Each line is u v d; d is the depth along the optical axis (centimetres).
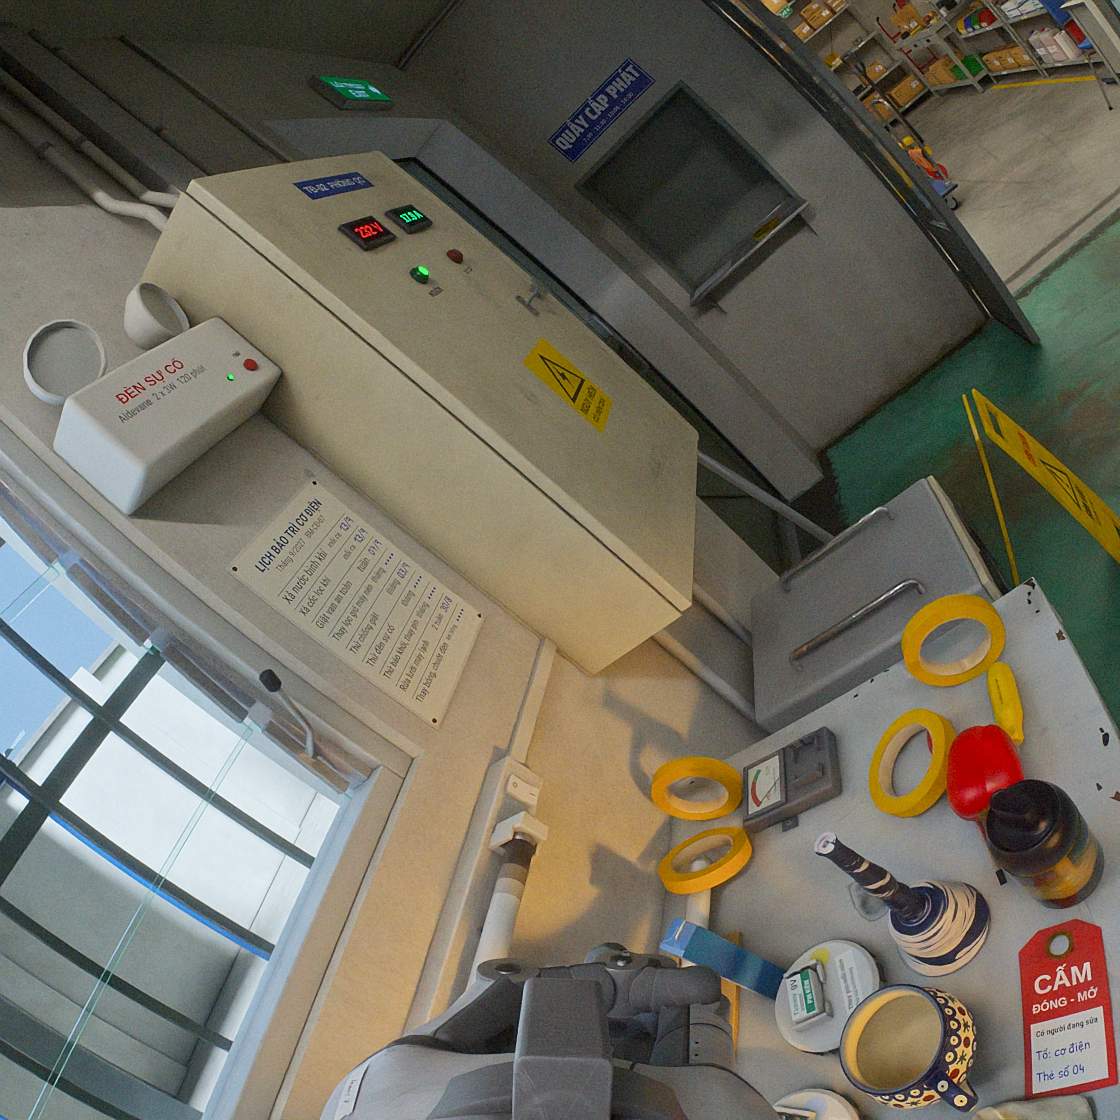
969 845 51.9
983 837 49.9
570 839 75.1
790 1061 49.5
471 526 83.6
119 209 74.6
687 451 117.3
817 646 108.5
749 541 249.5
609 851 78.0
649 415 114.6
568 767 81.9
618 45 223.6
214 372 66.4
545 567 85.3
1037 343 219.3
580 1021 9.4
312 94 155.9
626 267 266.1
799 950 58.4
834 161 236.1
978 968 42.9
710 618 131.6
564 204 265.1
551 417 88.0
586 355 110.9
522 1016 9.6
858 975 48.6
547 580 86.4
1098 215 227.1
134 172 82.5
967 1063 34.7
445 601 83.6
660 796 81.1
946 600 60.8
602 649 91.4
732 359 294.6
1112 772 44.3
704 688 115.0
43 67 74.4
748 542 248.1
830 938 56.7
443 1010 48.6
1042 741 52.4
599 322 256.7
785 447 288.1
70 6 83.3
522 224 252.1
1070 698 52.4
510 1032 14.3
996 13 357.0
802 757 74.4
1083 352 193.4
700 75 225.9
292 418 78.8
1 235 60.7
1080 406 181.6
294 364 74.6
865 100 646.5
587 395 100.7
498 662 84.3
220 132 110.6
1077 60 315.7
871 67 619.2
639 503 91.3
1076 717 50.7
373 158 101.7
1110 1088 27.6
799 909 62.2
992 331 250.5
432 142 236.5
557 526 81.5
